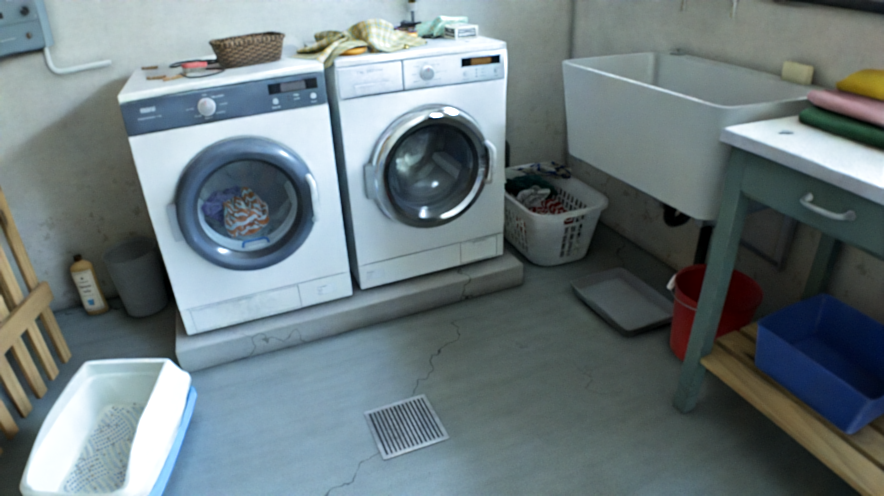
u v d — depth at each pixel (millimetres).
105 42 1861
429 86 1799
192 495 1392
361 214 1916
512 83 2582
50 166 1964
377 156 1806
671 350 1835
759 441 1458
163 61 1972
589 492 1363
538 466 1448
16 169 1914
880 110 1079
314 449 1532
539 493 1371
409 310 2080
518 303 2131
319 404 1692
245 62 1663
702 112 1339
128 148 2057
